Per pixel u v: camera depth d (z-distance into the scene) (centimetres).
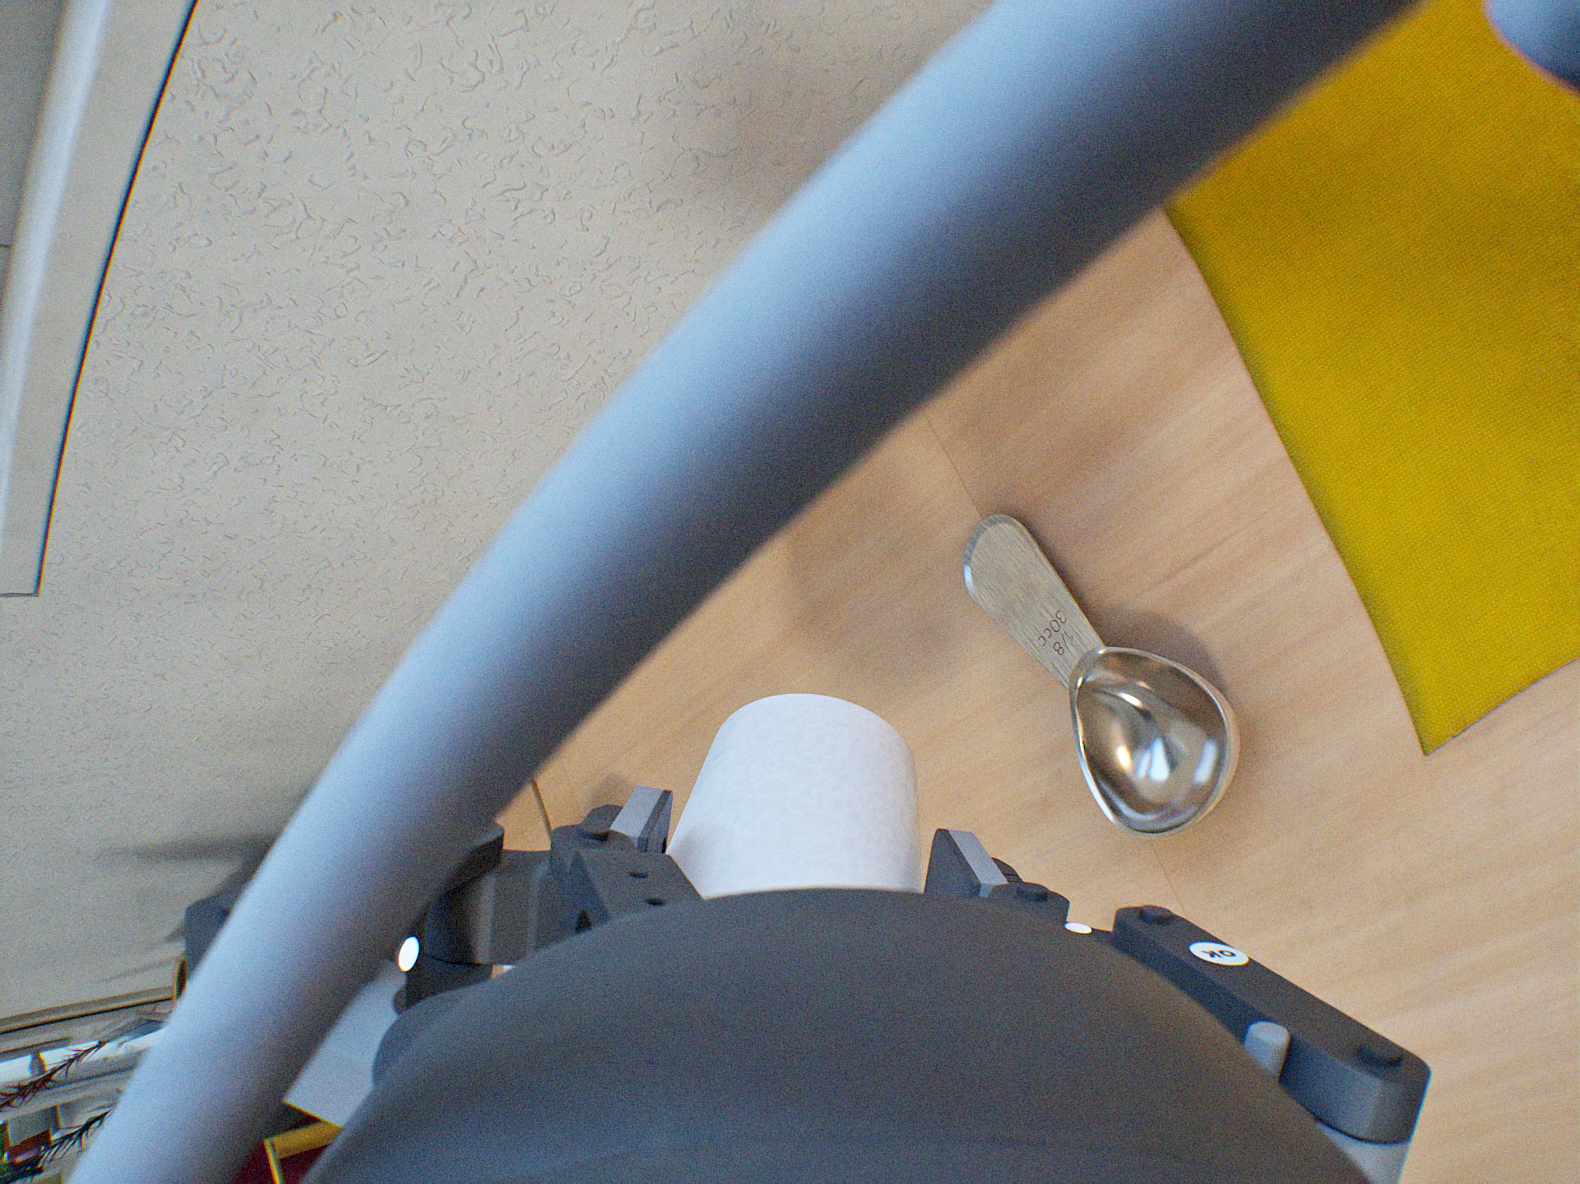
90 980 87.8
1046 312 31.6
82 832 54.1
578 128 26.5
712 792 19.7
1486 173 22.0
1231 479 27.5
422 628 50.0
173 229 22.9
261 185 23.2
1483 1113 21.6
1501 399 22.1
